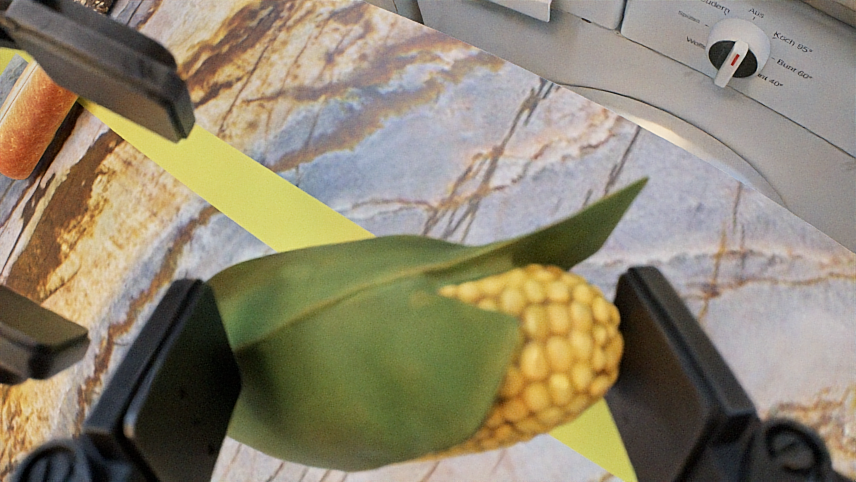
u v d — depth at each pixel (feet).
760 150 1.231
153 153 1.046
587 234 0.305
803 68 0.873
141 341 0.237
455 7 1.499
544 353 0.259
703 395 0.206
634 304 0.280
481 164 0.882
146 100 0.270
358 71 0.982
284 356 0.324
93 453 0.202
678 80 1.204
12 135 0.988
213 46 1.087
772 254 0.744
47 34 0.238
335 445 0.315
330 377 0.303
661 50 1.124
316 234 0.913
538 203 0.845
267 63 1.037
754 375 0.708
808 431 0.185
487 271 0.296
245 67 1.048
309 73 1.006
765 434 0.195
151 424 0.212
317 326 0.315
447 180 0.888
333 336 0.308
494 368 0.213
